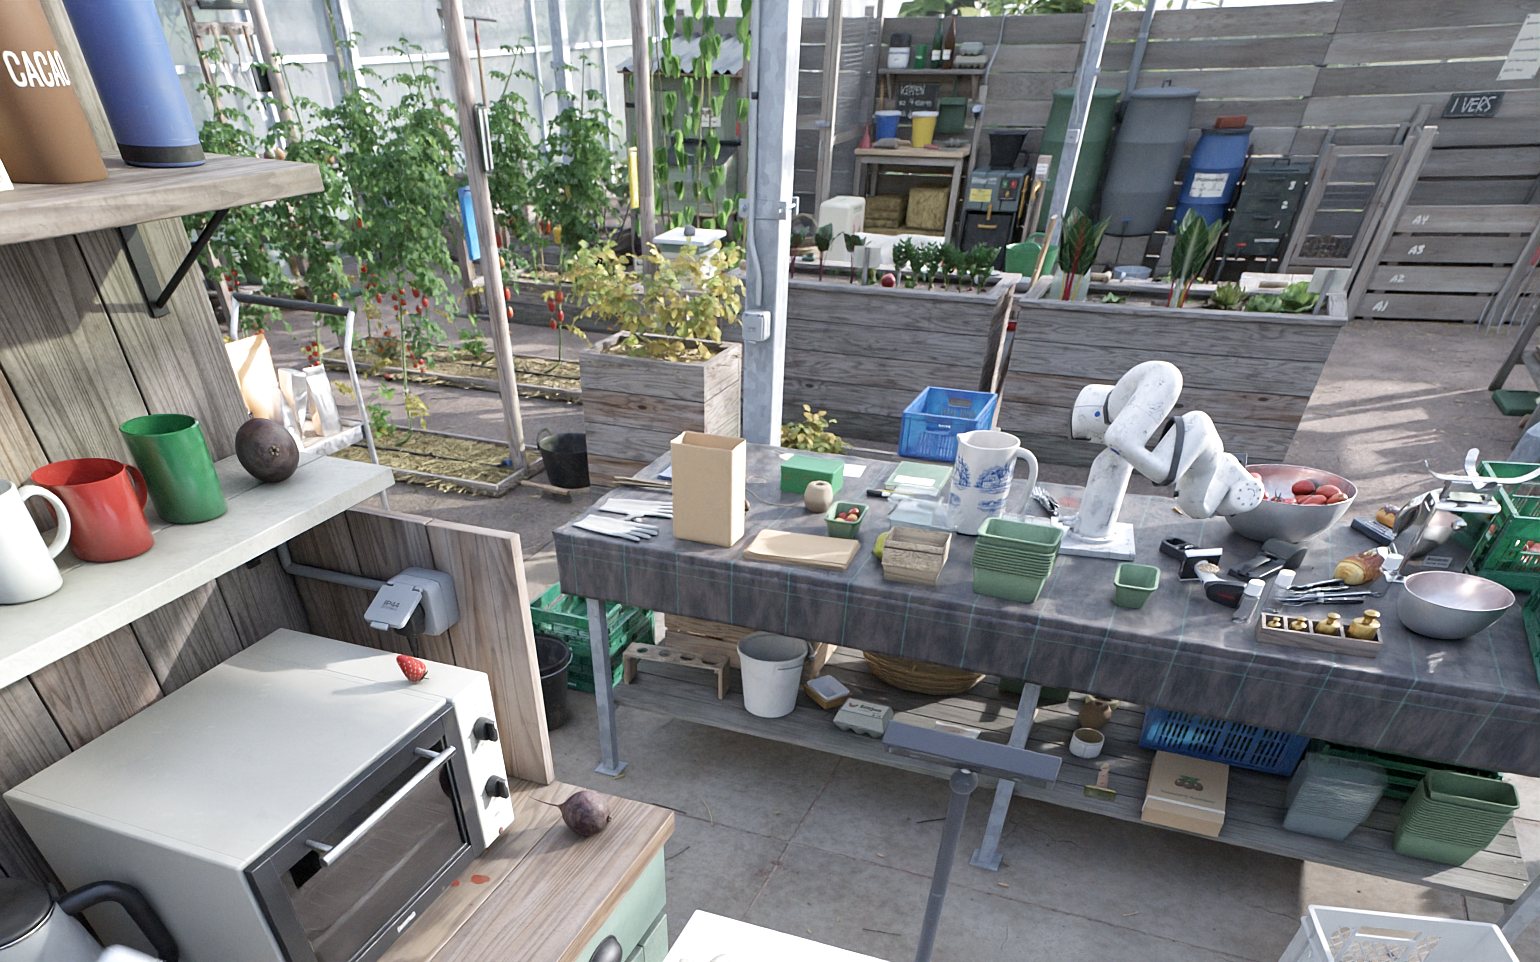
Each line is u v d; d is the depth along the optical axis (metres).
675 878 2.728
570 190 5.387
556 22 7.427
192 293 1.172
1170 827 2.506
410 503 4.773
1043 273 6.209
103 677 1.204
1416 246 6.905
